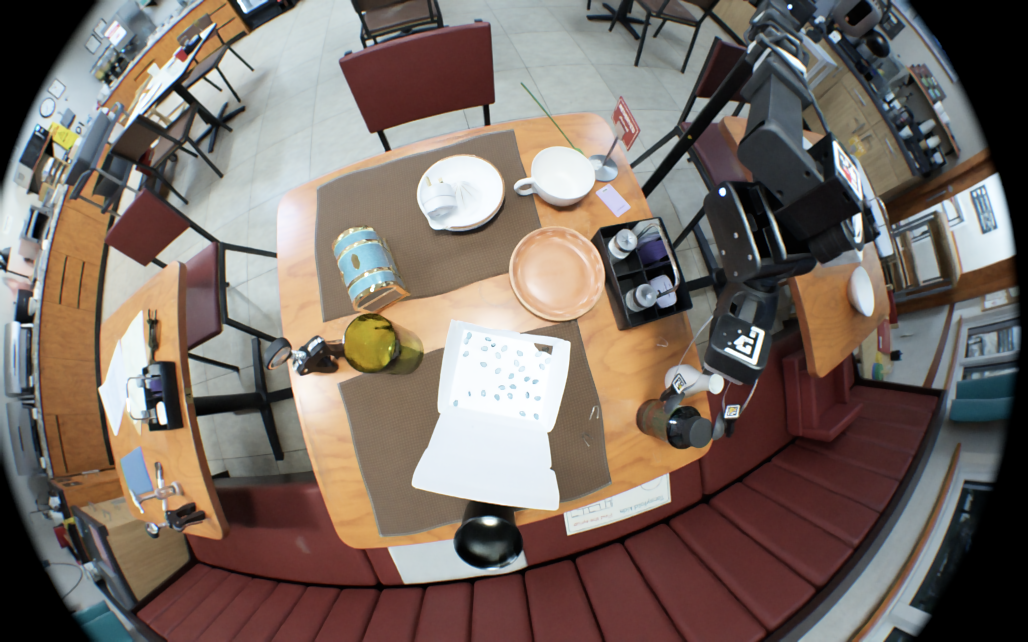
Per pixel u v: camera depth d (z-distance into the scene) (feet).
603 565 2.107
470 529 1.199
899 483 0.836
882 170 2.757
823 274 1.723
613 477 1.535
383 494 1.497
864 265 1.763
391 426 1.554
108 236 1.434
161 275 1.660
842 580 0.626
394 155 1.769
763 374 2.579
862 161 3.301
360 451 1.527
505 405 1.570
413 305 1.644
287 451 3.829
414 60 1.798
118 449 1.405
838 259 0.408
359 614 1.850
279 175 4.424
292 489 2.399
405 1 3.317
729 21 4.919
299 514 2.349
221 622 1.217
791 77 0.337
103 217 3.767
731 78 1.349
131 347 1.542
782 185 0.399
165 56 3.426
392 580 2.283
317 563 2.274
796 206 0.407
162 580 1.351
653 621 1.324
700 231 4.216
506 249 1.679
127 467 1.381
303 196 1.733
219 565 2.160
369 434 1.539
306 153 4.479
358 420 1.545
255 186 4.403
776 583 1.059
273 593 1.956
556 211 1.723
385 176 1.734
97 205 2.417
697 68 4.982
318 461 1.522
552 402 1.454
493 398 1.574
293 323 1.623
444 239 1.687
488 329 1.529
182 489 1.419
